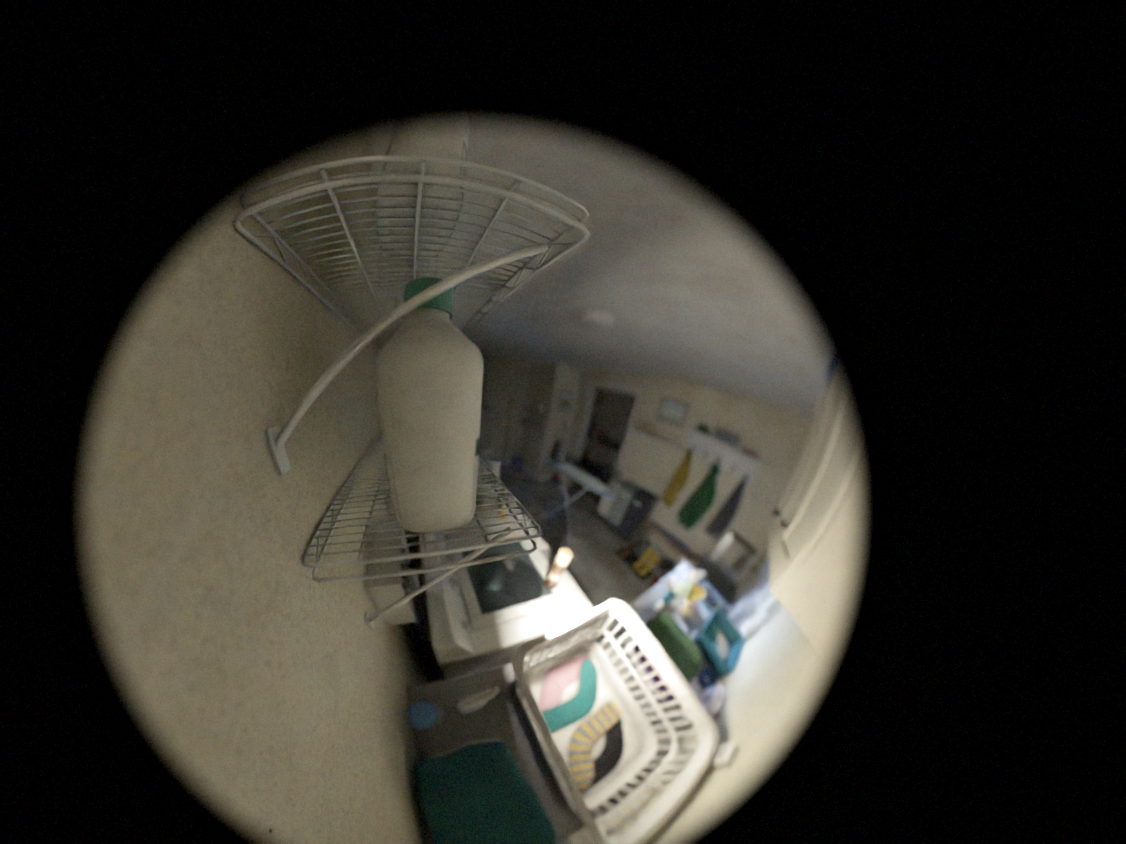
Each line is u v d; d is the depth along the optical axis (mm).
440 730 356
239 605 75
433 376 133
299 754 52
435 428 158
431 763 209
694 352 668
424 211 55
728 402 857
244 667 58
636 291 438
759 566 604
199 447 51
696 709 154
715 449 1150
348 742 117
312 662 136
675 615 596
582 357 2073
